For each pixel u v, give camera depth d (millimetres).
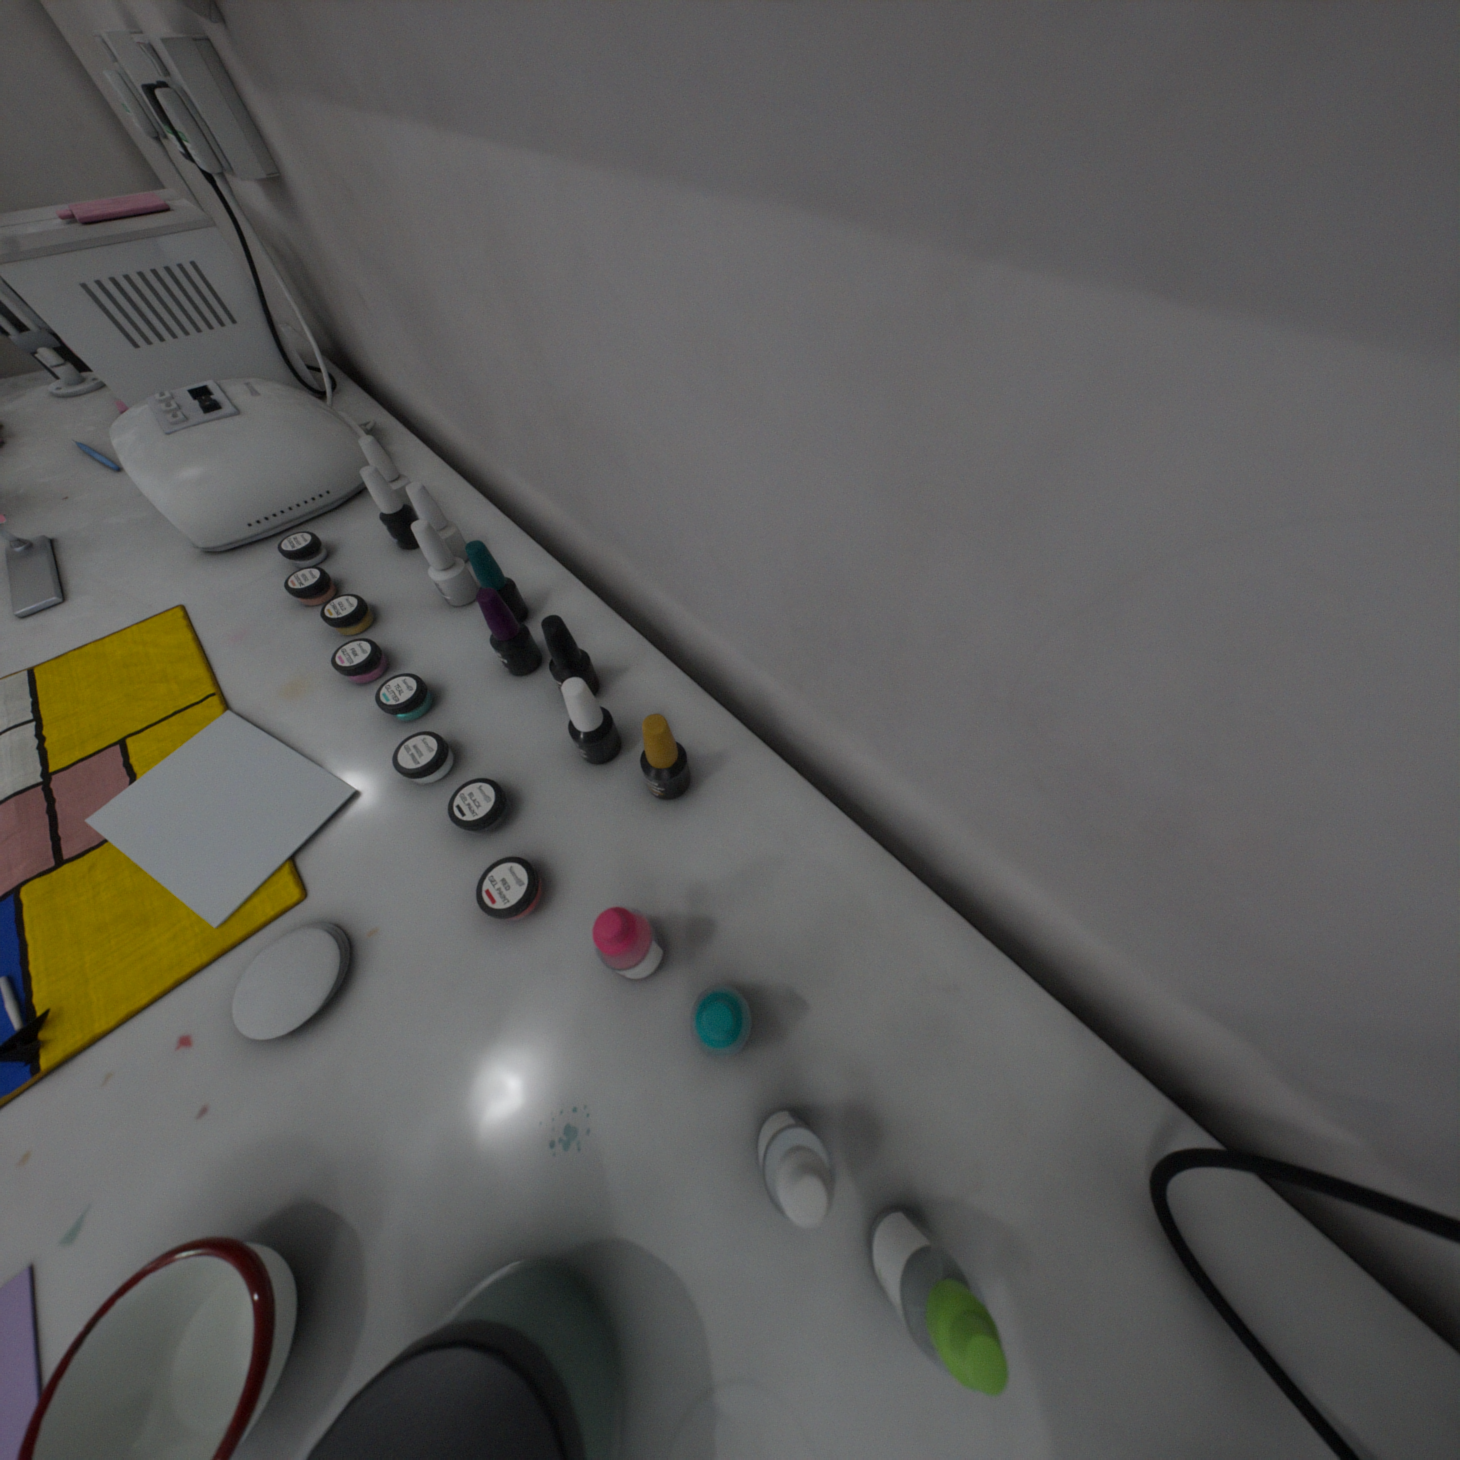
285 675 420
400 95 277
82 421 684
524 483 501
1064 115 106
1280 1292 215
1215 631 140
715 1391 202
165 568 502
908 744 277
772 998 280
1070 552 156
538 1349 165
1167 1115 249
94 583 491
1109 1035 297
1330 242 91
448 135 266
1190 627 144
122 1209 235
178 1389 203
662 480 307
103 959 295
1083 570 156
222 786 356
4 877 322
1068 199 113
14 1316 215
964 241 131
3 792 356
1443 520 100
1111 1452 192
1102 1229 226
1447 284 86
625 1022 275
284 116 413
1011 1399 200
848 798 372
